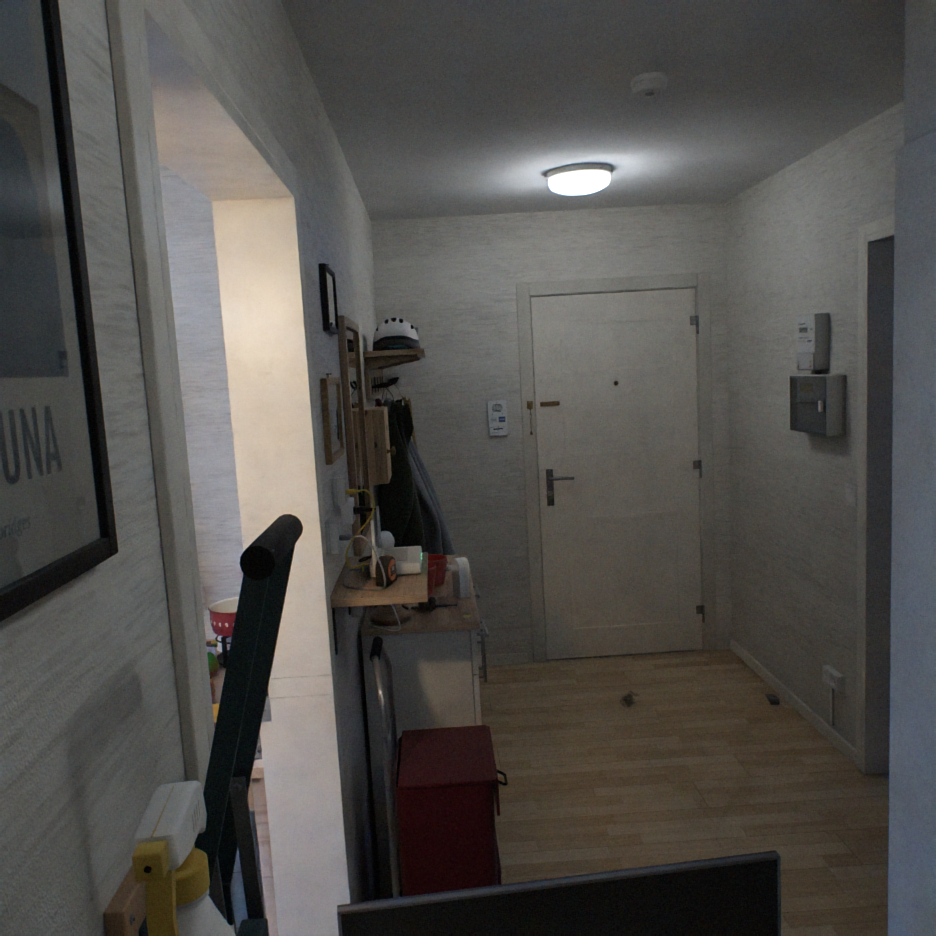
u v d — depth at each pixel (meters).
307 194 2.011
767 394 4.068
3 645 0.508
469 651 2.515
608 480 4.645
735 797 3.187
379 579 2.028
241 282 1.722
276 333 1.736
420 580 2.072
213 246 2.922
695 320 4.546
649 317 4.536
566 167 3.434
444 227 4.451
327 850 1.880
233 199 1.694
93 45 0.712
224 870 0.758
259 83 1.471
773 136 3.159
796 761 3.437
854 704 3.378
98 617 0.650
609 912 1.758
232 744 0.618
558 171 3.458
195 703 0.838
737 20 2.030
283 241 1.714
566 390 4.577
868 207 3.049
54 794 0.561
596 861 2.833
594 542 4.686
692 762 3.480
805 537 3.739
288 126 1.776
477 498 4.636
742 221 4.254
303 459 1.770
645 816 3.092
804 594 3.785
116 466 0.706
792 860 2.774
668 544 4.699
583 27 2.017
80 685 0.611
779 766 3.404
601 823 3.063
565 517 4.664
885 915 2.481
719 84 2.507
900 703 1.916
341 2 1.805
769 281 3.965
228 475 3.022
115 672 0.677
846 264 3.233
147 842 0.447
